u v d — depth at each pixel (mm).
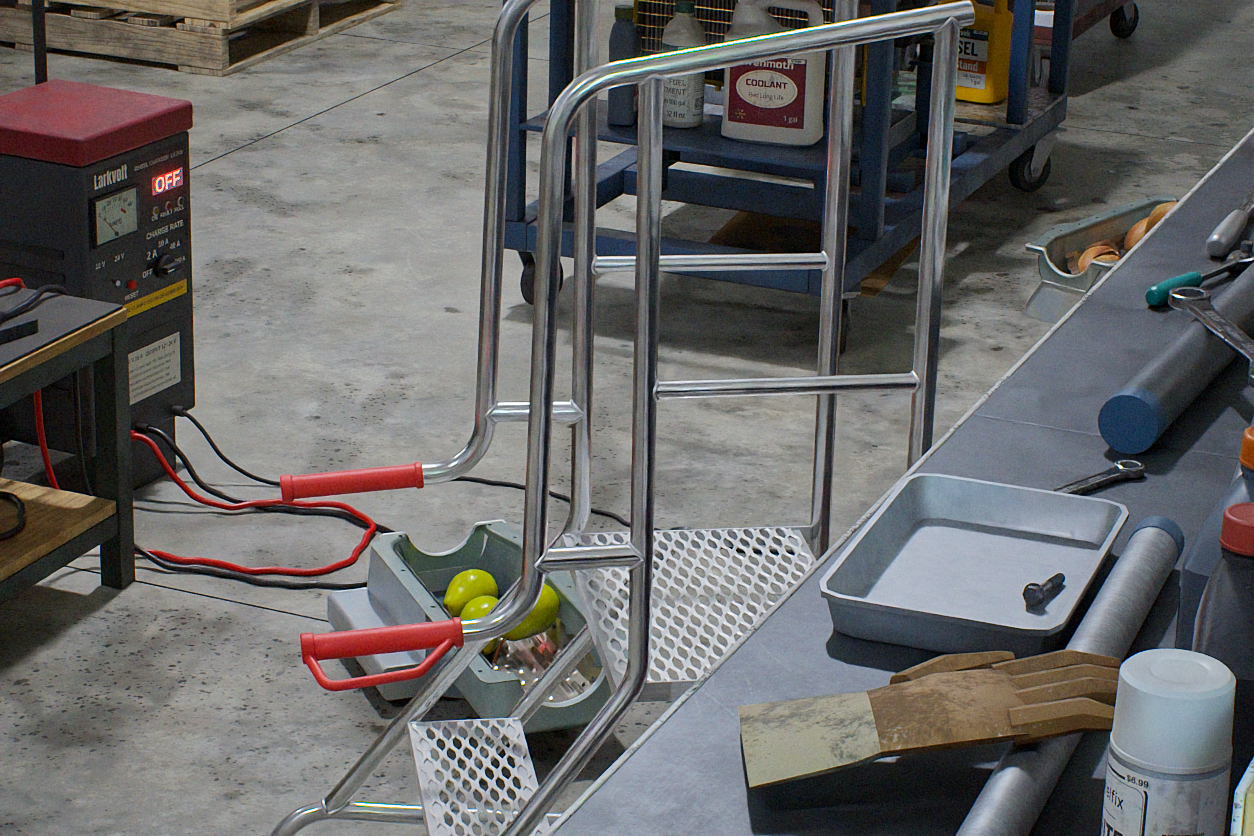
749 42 2969
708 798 1885
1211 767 1598
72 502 4614
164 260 4993
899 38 6354
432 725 3677
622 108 5841
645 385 3070
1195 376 2578
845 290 5729
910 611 2089
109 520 4612
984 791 1833
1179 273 2991
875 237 5861
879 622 2108
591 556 3123
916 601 2181
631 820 1855
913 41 6348
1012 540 2297
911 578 2221
